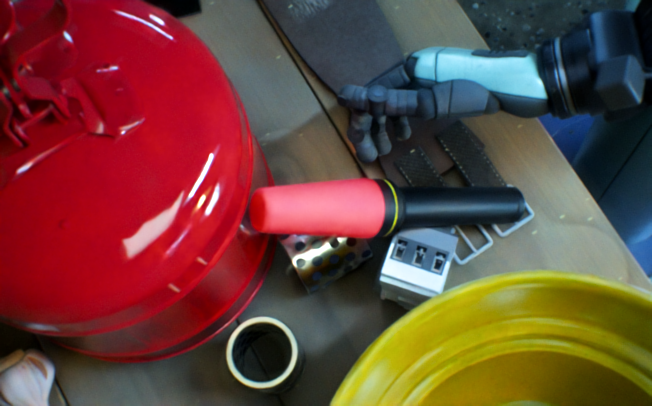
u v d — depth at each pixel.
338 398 0.629
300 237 0.745
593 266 0.774
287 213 0.644
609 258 0.775
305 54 0.835
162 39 0.623
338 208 0.662
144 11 0.635
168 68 0.615
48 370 0.748
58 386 0.782
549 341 0.684
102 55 0.617
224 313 0.742
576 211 0.788
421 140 0.802
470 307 0.657
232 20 0.861
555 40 0.675
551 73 0.662
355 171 0.812
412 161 0.794
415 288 0.704
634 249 1.497
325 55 0.831
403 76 0.690
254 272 0.746
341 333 0.775
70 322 0.600
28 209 0.590
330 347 0.772
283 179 0.815
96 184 0.591
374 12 0.840
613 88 0.569
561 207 0.790
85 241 0.585
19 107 0.550
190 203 0.593
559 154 0.803
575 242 0.781
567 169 0.798
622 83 0.564
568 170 0.798
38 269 0.584
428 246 0.704
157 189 0.592
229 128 0.615
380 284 0.721
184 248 0.595
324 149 0.820
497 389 0.723
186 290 0.634
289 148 0.823
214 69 0.627
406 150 0.800
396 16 0.850
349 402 0.633
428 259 0.701
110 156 0.595
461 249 0.786
